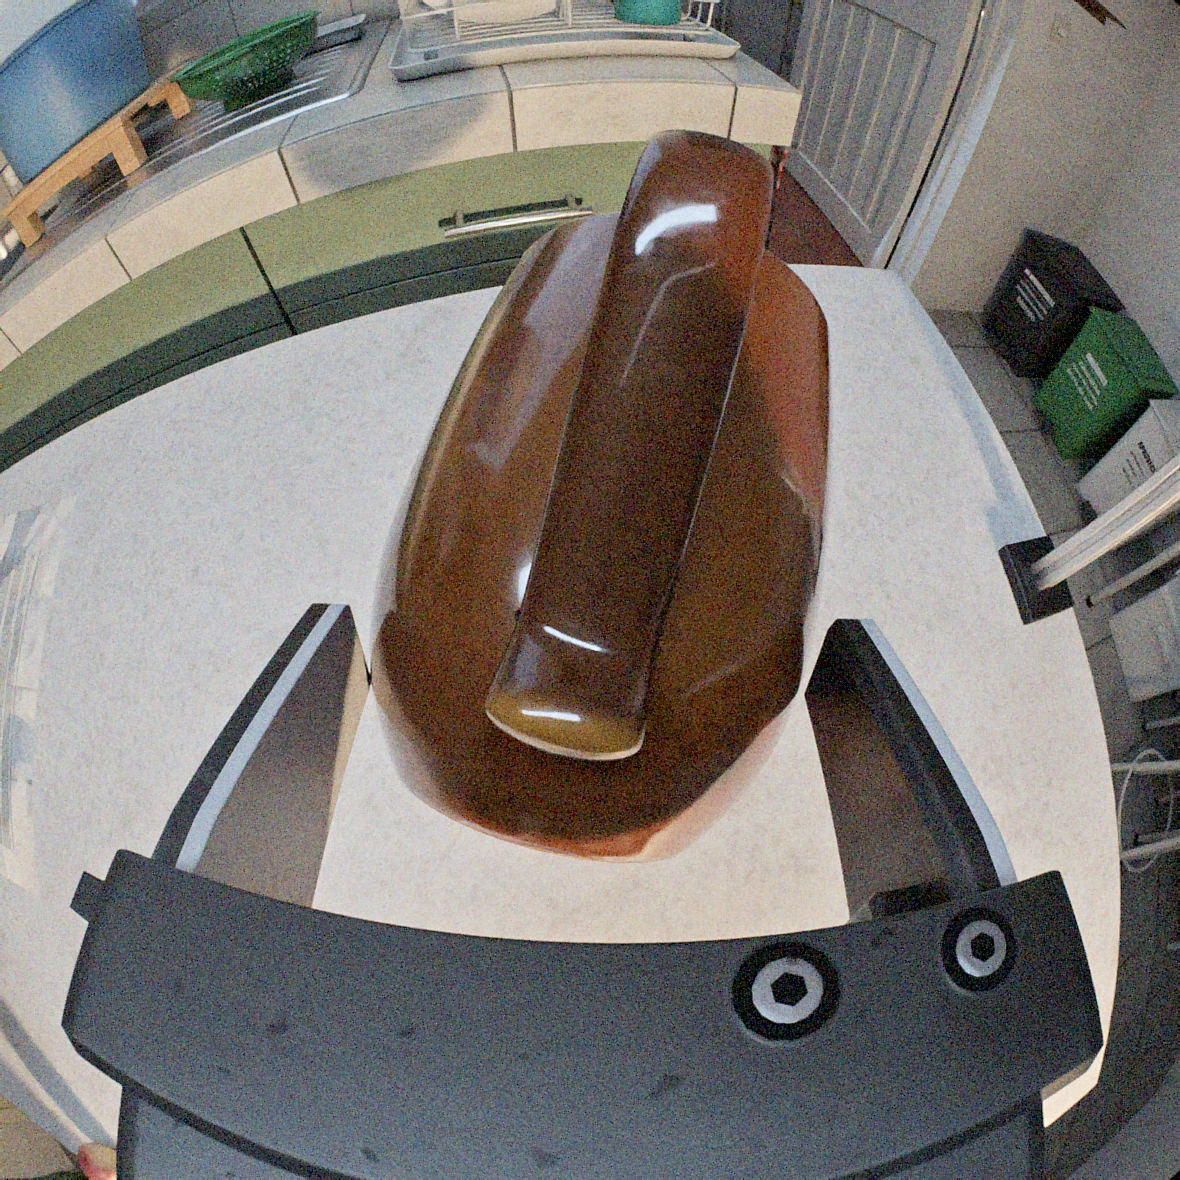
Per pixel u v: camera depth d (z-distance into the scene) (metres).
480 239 0.520
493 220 0.466
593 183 0.477
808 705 0.102
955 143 0.896
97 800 0.285
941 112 0.860
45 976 0.218
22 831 0.266
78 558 0.353
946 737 0.067
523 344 0.093
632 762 0.080
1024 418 1.325
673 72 0.354
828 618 0.332
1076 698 0.306
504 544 0.082
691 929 0.271
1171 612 0.839
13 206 0.276
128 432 0.397
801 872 0.280
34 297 0.313
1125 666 1.030
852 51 1.029
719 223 0.057
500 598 0.080
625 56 0.373
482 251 0.536
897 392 0.396
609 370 0.064
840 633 0.092
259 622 0.333
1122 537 0.236
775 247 1.541
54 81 0.162
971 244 1.190
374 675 0.099
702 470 0.068
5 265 0.501
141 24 0.287
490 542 0.082
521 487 0.083
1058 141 0.731
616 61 0.366
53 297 0.331
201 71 0.283
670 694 0.080
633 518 0.068
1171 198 0.571
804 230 1.588
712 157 0.058
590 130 0.389
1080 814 0.276
